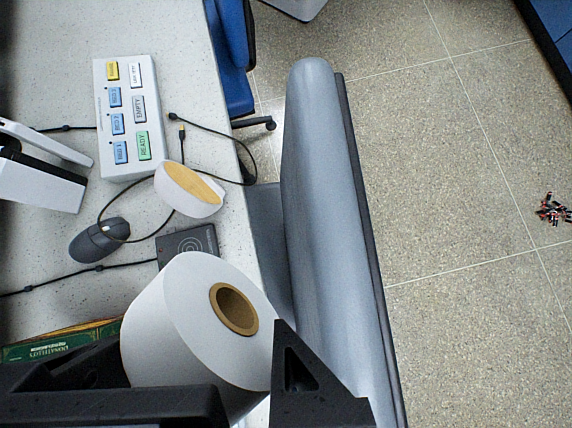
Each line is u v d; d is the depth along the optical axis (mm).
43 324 422
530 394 995
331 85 223
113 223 429
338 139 209
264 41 1399
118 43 533
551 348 1024
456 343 1046
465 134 1231
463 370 1025
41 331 419
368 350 175
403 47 1348
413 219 1160
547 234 1117
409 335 1062
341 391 77
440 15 1379
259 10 1444
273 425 70
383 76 1318
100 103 460
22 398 59
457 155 1211
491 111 1249
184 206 358
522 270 1091
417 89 1293
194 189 378
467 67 1305
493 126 1232
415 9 1395
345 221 194
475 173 1189
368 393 169
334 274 186
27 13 564
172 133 483
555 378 1001
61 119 502
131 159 444
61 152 411
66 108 506
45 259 444
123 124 457
